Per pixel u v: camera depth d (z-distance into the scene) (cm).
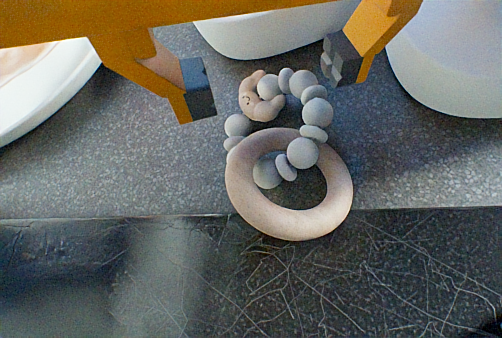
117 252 14.5
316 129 12.6
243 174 11.5
